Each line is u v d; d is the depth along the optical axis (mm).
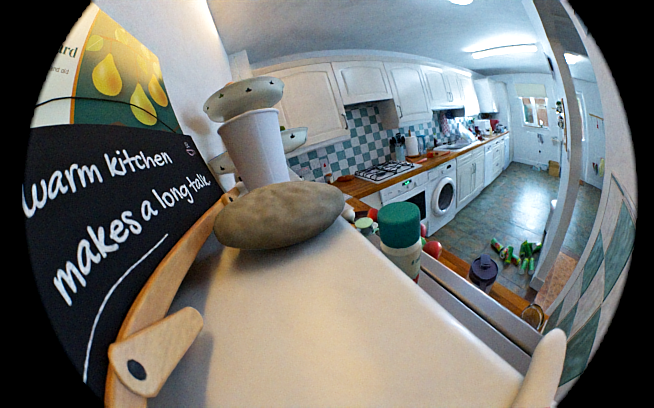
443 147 2101
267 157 191
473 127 2553
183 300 62
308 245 93
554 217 588
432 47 1452
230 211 84
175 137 115
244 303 60
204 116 368
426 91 1613
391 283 54
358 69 1315
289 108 1240
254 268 83
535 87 1192
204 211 120
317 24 921
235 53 957
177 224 79
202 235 85
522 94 1688
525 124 2042
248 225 77
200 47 331
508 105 2175
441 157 1623
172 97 195
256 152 182
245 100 279
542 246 768
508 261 929
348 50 1508
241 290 68
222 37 683
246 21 632
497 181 2297
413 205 109
